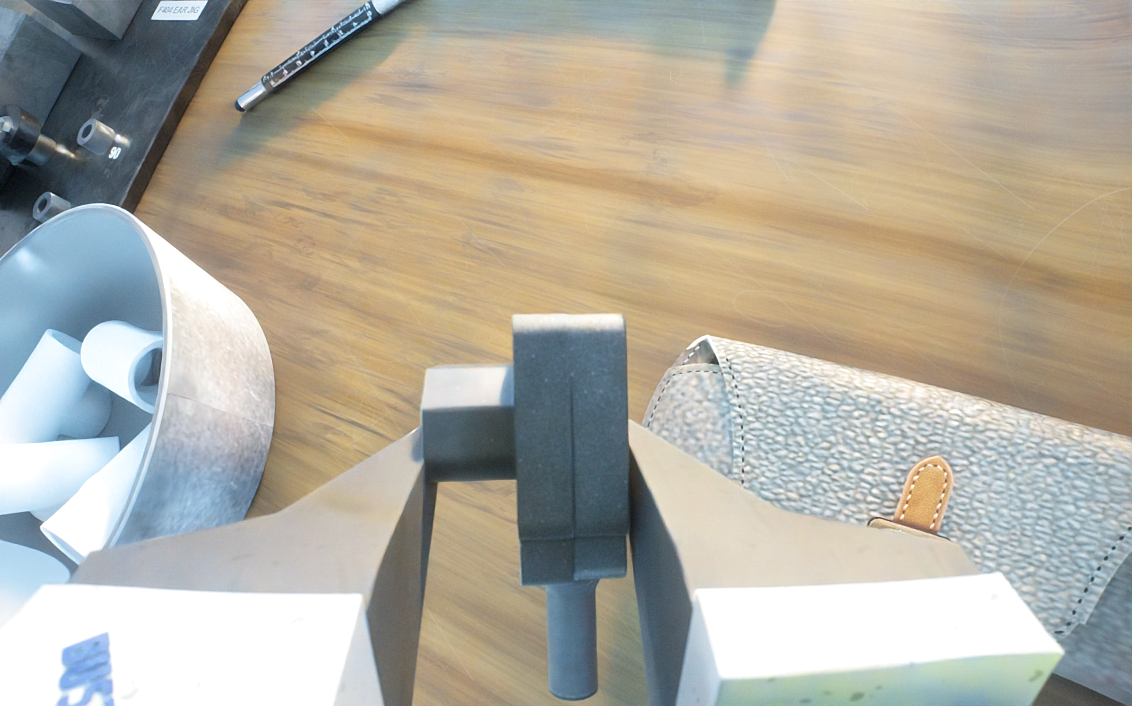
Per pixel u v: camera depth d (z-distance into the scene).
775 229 0.248
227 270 0.352
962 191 0.226
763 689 0.063
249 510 0.304
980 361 0.210
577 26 0.309
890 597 0.070
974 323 0.214
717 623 0.068
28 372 0.309
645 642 0.102
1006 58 0.232
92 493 0.261
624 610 0.231
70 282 0.337
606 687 0.226
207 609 0.067
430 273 0.302
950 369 0.213
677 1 0.292
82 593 0.068
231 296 0.323
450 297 0.294
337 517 0.089
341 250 0.326
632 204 0.273
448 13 0.344
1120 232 0.203
